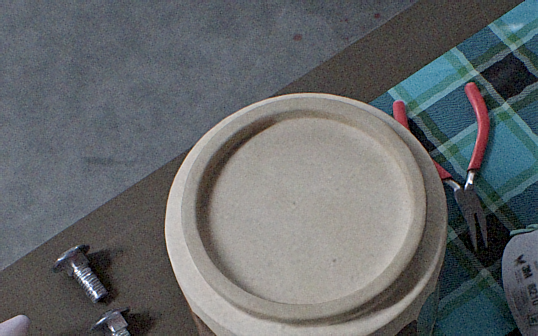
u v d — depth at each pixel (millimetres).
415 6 681
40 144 1761
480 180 632
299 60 1783
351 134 511
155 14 1838
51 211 1714
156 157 1736
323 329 480
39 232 1702
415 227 481
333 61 671
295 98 511
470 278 610
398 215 494
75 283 628
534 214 622
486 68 659
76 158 1746
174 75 1790
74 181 1731
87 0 1858
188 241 486
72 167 1741
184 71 1792
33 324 621
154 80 1790
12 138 1769
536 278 563
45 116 1779
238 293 475
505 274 581
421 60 666
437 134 645
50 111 1782
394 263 475
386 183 500
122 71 1801
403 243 479
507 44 664
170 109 1767
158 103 1773
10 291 629
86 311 621
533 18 670
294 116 514
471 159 629
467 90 646
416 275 486
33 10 1859
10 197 1729
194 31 1819
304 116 515
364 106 522
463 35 671
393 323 485
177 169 651
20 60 1823
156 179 649
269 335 480
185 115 1761
